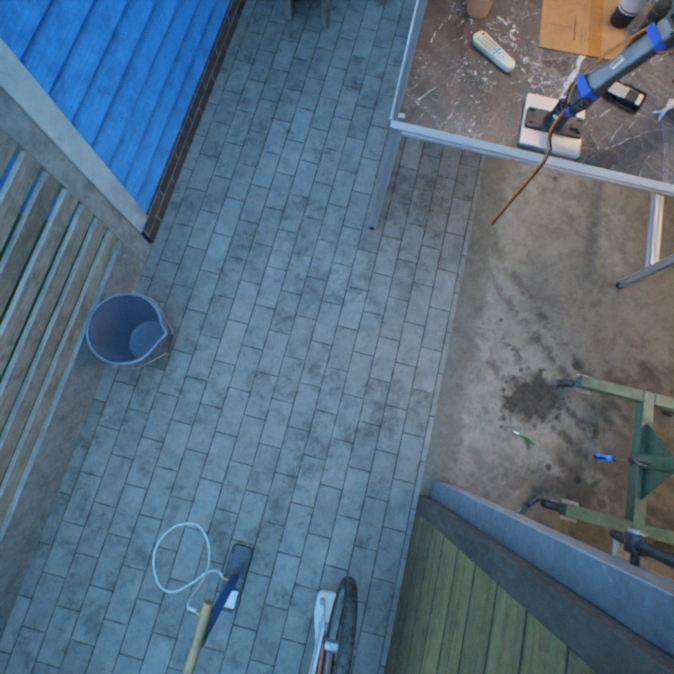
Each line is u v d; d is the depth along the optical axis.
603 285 2.031
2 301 1.232
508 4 1.431
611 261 2.061
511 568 0.915
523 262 2.046
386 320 1.961
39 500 1.646
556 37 1.401
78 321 1.604
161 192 1.966
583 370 1.934
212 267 1.995
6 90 1.071
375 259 2.028
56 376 1.558
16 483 1.490
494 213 2.101
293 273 2.000
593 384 1.741
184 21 1.797
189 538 1.728
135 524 1.734
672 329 1.991
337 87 2.242
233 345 1.914
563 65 1.381
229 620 1.666
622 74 1.110
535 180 2.150
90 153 1.426
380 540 1.748
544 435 1.863
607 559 0.751
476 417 1.872
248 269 1.998
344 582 1.318
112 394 1.849
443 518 1.419
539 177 2.154
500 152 1.337
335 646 1.257
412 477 1.807
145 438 1.812
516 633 0.835
